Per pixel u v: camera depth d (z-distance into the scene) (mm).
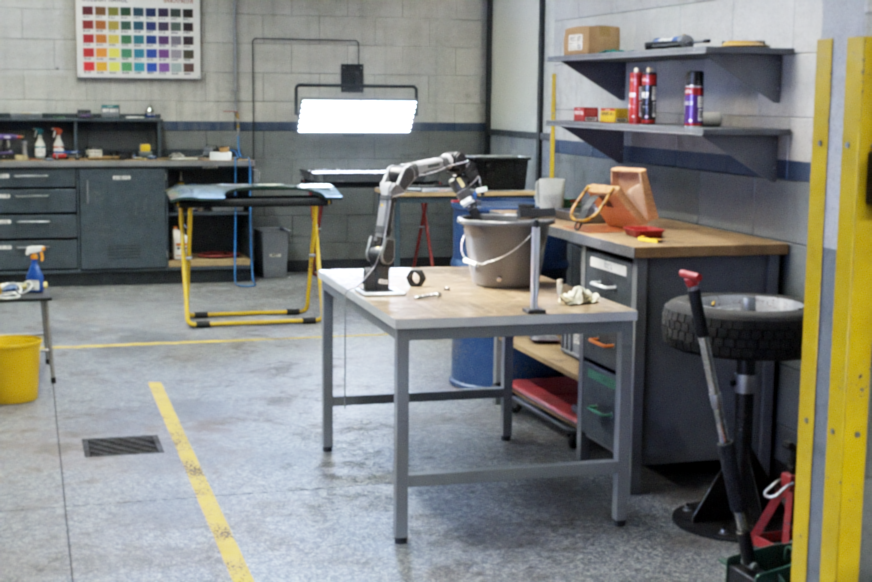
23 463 5183
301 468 5155
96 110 10271
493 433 5720
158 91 10379
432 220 11128
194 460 5249
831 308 2665
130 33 10224
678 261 4804
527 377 6468
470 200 4885
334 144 10815
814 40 4694
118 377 6763
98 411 6039
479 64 11059
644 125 5196
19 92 10100
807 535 2766
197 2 10330
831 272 2661
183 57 10356
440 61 10965
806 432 2757
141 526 4446
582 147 6676
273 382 6684
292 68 10641
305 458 5297
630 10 6105
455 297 4646
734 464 3682
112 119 10094
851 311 2602
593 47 5763
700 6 5474
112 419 5894
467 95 11066
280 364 7130
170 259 10145
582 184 6690
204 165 9993
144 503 4695
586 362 5208
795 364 4873
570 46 5907
